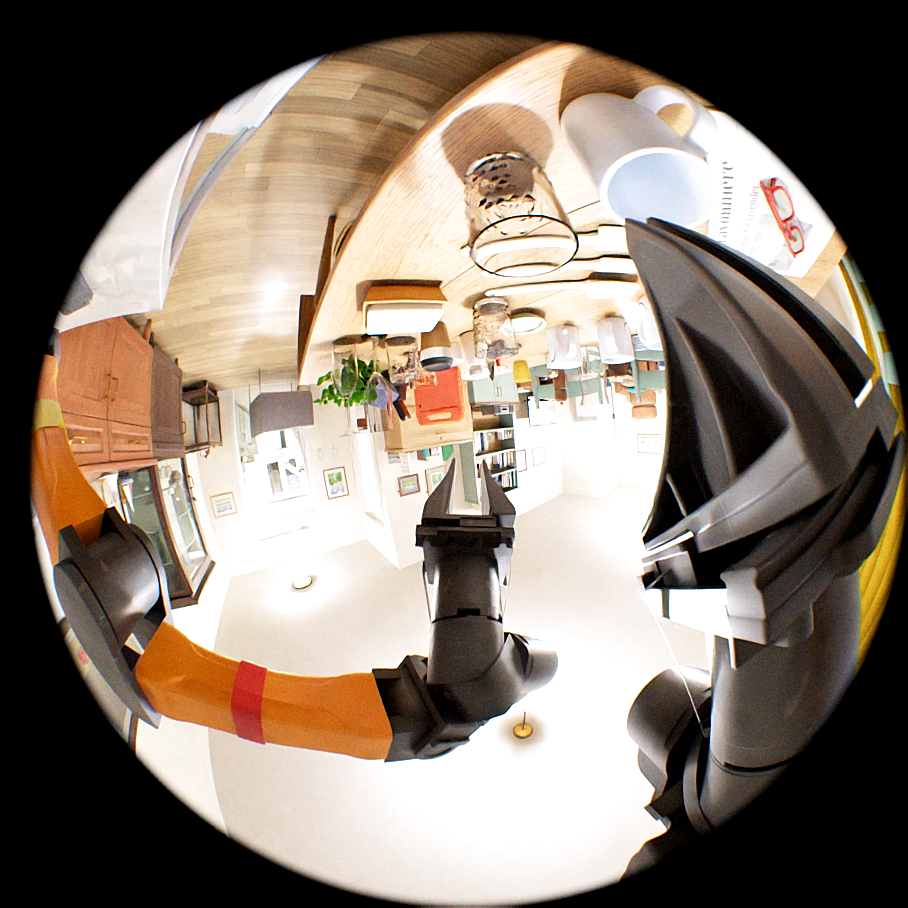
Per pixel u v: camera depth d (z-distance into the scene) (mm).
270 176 235
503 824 282
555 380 853
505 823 287
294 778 359
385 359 680
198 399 1711
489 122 55
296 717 78
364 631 1737
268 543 2727
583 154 55
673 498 73
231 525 2366
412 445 2322
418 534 194
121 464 334
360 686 129
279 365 2148
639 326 397
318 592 2261
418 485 2870
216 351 1255
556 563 2559
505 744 770
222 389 2133
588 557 2549
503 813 348
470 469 3136
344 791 393
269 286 877
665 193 63
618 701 864
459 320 474
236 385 2218
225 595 1884
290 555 2940
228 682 68
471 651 136
